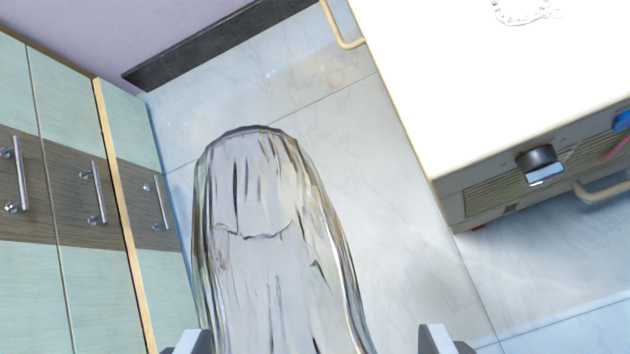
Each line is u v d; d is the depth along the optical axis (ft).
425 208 3.059
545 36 1.248
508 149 1.240
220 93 3.773
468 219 2.324
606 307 2.624
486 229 2.913
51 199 2.595
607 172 2.414
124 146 3.360
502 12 1.283
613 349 2.571
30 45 2.972
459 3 1.345
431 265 2.969
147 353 2.882
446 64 1.318
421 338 0.449
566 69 1.213
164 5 3.220
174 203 3.682
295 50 3.638
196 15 3.410
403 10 1.396
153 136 3.892
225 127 3.687
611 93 1.166
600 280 2.661
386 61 1.378
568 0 1.250
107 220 2.791
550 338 2.676
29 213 2.413
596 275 2.673
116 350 2.574
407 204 3.102
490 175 1.480
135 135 3.558
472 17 1.324
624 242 2.665
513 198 2.240
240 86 3.727
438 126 1.286
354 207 3.212
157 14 3.274
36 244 2.373
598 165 2.156
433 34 1.350
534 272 2.776
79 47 3.312
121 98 3.592
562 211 2.800
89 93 3.335
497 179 1.635
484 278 2.855
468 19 1.326
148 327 2.838
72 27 3.126
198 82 3.867
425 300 2.935
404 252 3.040
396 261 3.043
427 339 0.423
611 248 2.678
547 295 2.728
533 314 2.730
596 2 1.226
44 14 2.954
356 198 3.222
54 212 2.572
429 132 1.291
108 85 3.498
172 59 3.710
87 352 2.388
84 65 3.495
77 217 2.718
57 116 2.920
